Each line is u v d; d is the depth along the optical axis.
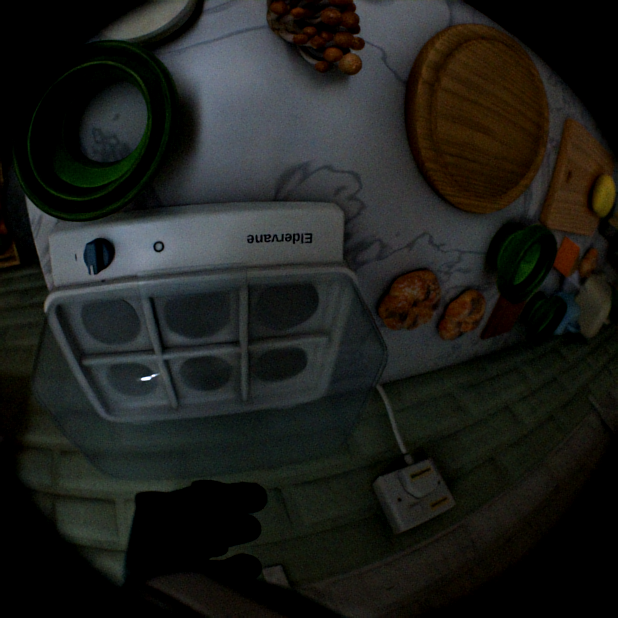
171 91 0.130
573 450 0.394
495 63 0.195
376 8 0.164
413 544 0.295
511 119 0.242
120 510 0.276
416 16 0.171
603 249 0.561
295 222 0.246
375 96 0.223
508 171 0.287
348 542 0.298
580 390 0.529
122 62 0.108
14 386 0.355
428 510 0.304
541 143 0.272
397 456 0.408
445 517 0.324
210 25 0.148
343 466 0.392
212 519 0.081
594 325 0.574
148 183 0.160
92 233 0.194
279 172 0.248
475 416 0.475
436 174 0.267
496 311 0.482
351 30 0.145
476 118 0.235
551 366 0.592
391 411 0.401
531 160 0.285
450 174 0.273
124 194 0.171
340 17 0.119
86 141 0.172
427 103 0.217
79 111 0.153
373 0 0.157
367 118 0.235
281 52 0.180
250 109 0.206
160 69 0.118
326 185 0.268
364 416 0.464
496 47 0.182
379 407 0.480
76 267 0.196
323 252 0.262
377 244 0.326
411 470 0.331
